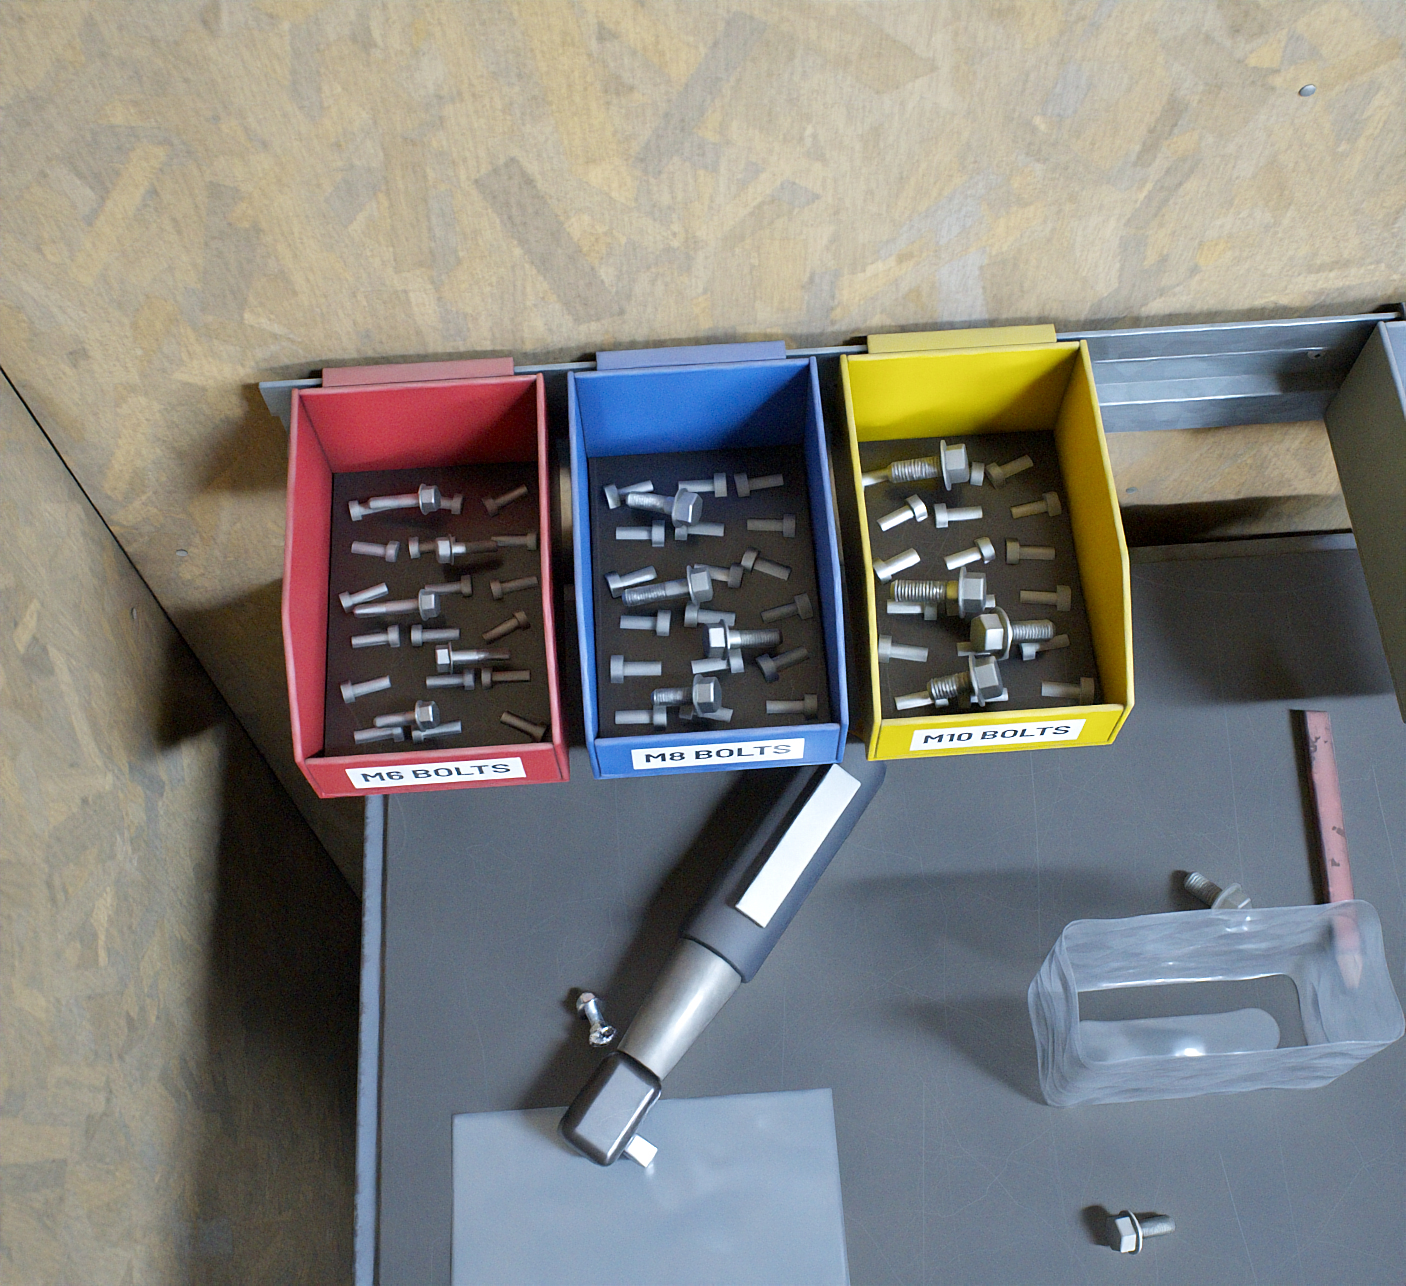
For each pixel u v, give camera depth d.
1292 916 0.764
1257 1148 0.719
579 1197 0.711
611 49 0.565
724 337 0.714
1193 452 0.826
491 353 0.712
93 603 0.791
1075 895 0.769
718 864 0.776
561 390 0.723
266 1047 1.046
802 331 0.714
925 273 0.685
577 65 0.570
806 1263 0.699
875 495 0.751
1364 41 0.587
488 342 0.705
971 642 0.720
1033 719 0.678
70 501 0.769
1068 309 0.714
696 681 0.690
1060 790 0.792
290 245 0.642
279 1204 1.053
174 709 0.905
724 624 0.701
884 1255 0.700
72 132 0.581
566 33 0.557
